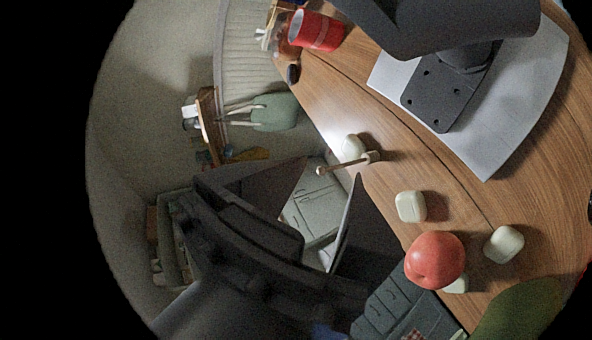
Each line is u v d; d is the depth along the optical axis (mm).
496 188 109
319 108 348
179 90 428
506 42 59
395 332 498
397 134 204
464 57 74
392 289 755
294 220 1126
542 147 62
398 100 176
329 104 314
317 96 346
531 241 65
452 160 150
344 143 265
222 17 337
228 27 403
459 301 132
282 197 96
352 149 251
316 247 1322
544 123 57
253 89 778
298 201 1264
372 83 201
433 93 131
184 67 375
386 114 212
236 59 566
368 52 207
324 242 1393
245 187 58
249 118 913
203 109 566
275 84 852
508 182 98
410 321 576
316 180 1517
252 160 1224
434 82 127
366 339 443
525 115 68
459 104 113
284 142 1323
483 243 119
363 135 256
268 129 1027
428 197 182
